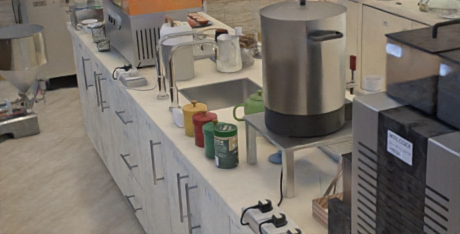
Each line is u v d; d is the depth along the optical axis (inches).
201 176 92.50
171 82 113.40
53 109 222.62
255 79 128.47
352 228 64.25
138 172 133.31
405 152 53.89
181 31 126.39
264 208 78.59
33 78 199.89
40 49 196.22
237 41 132.27
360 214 62.38
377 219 59.80
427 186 52.12
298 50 81.01
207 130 95.15
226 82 128.13
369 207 60.67
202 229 99.54
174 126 108.57
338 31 81.00
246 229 79.81
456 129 52.29
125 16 136.37
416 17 180.88
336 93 84.37
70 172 178.32
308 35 80.28
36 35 194.13
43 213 158.79
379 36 198.24
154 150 117.98
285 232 74.88
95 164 182.14
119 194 165.68
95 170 178.73
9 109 200.65
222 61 132.43
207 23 170.52
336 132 86.23
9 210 160.94
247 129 92.80
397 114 55.61
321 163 93.78
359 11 205.40
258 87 124.68
